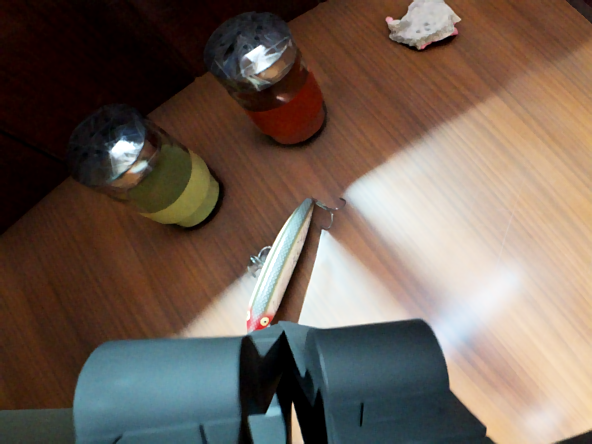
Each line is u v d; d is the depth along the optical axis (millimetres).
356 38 291
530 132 302
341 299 261
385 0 301
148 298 235
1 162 187
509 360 274
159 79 238
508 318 278
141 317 232
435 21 281
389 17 280
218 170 257
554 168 300
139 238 239
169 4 202
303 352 62
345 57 286
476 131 294
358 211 271
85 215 233
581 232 296
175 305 238
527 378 274
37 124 191
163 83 243
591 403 279
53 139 206
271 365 67
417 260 273
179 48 232
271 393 64
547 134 304
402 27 287
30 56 162
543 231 291
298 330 88
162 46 221
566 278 289
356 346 52
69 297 223
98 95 211
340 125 278
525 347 277
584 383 280
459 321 272
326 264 262
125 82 219
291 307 254
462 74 300
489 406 267
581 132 309
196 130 257
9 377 205
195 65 252
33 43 159
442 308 271
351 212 270
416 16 282
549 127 305
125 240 237
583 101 315
